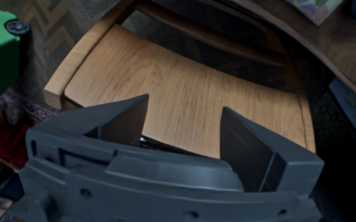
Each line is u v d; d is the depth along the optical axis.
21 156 1.636
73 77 0.191
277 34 0.415
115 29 0.252
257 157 0.066
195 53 1.015
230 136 0.100
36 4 0.831
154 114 0.217
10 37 0.788
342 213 0.871
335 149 1.378
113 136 0.068
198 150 0.212
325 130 1.233
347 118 0.682
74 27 0.967
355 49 0.167
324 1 0.126
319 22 0.146
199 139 0.220
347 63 0.181
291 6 0.159
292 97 0.290
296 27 0.176
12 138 1.402
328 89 0.894
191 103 0.243
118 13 0.262
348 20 0.148
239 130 0.089
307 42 0.184
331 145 1.345
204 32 0.347
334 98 0.821
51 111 1.530
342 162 1.509
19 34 0.852
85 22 0.944
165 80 0.248
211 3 0.452
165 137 0.208
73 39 1.026
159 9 0.334
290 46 0.877
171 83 0.249
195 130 0.224
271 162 0.057
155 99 0.227
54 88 0.172
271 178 0.055
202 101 0.251
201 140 0.220
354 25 0.150
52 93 0.171
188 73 0.269
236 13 0.459
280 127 0.253
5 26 0.829
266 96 0.284
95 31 0.229
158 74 0.248
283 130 0.251
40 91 1.384
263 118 0.259
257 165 0.065
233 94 0.273
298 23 0.171
